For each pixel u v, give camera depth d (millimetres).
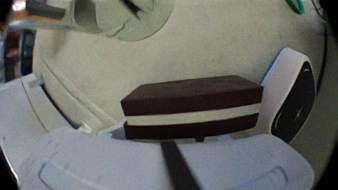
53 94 169
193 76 120
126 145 59
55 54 135
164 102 76
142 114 82
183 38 108
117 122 155
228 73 113
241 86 73
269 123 78
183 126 81
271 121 77
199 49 110
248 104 69
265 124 83
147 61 121
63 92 155
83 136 57
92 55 127
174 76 123
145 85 122
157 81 127
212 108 74
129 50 119
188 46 110
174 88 93
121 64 126
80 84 145
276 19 75
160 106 78
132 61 123
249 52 101
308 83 53
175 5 97
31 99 112
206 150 57
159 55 117
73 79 144
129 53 121
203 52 110
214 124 78
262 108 90
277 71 82
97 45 121
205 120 78
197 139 101
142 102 79
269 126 79
